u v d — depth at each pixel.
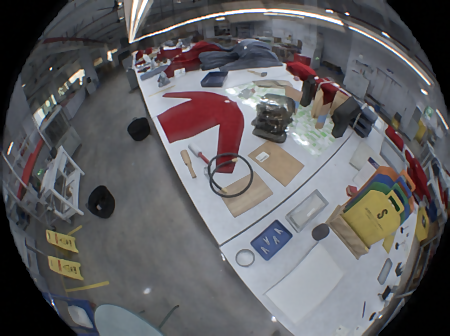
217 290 1.104
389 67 1.767
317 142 0.976
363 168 0.671
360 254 0.442
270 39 5.643
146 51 4.409
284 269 0.524
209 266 1.269
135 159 2.189
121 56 11.464
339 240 0.557
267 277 0.511
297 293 0.428
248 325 0.818
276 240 0.610
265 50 1.826
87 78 5.711
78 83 7.664
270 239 0.618
